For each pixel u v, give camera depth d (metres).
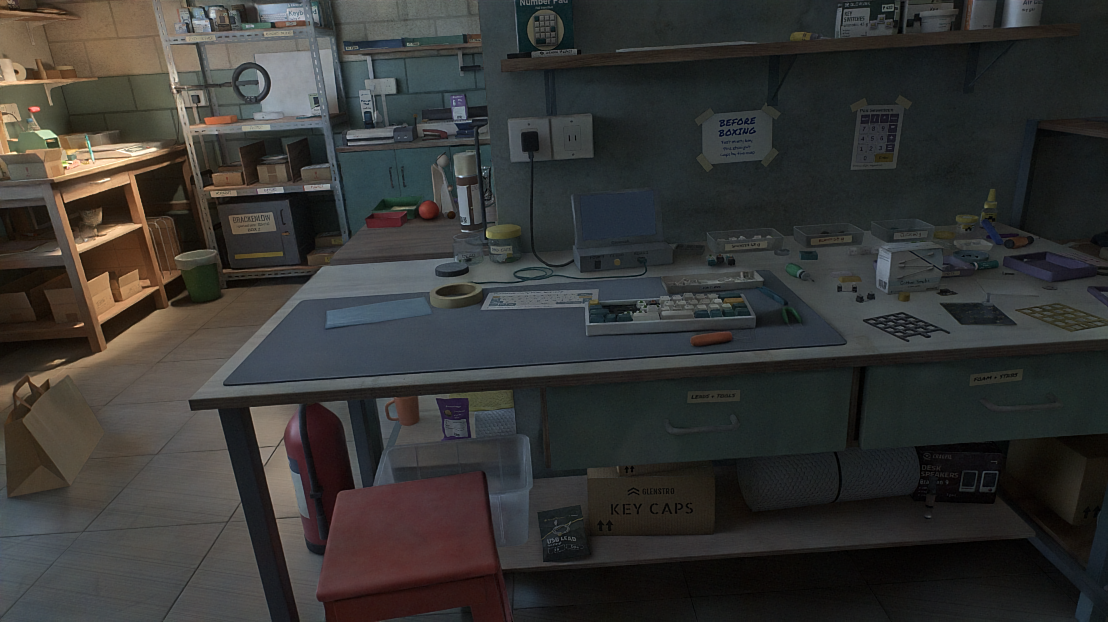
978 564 1.623
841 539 1.468
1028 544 1.676
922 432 1.029
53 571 1.796
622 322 1.075
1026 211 1.574
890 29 1.298
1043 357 0.993
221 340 3.290
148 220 3.917
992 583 1.565
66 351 3.276
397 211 1.984
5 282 3.557
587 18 1.417
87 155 3.572
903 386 1.002
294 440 1.687
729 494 1.638
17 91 3.725
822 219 1.575
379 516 1.185
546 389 0.988
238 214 3.955
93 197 4.201
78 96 4.086
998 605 1.504
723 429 0.979
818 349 0.995
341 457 1.745
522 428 1.736
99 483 2.177
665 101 1.477
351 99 4.136
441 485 1.261
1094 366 1.000
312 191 4.315
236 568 1.765
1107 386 1.012
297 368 1.034
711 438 1.022
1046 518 1.563
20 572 1.799
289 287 4.032
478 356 1.036
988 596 1.530
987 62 1.469
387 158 3.657
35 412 2.188
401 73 4.094
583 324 1.133
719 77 1.464
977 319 1.054
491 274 1.436
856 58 1.459
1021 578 1.574
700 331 1.076
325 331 1.173
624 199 1.443
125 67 4.039
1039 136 1.514
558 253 1.557
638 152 1.512
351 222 3.768
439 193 2.004
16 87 3.720
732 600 1.563
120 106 4.112
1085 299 1.113
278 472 2.176
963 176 1.551
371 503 1.222
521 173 1.520
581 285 1.323
